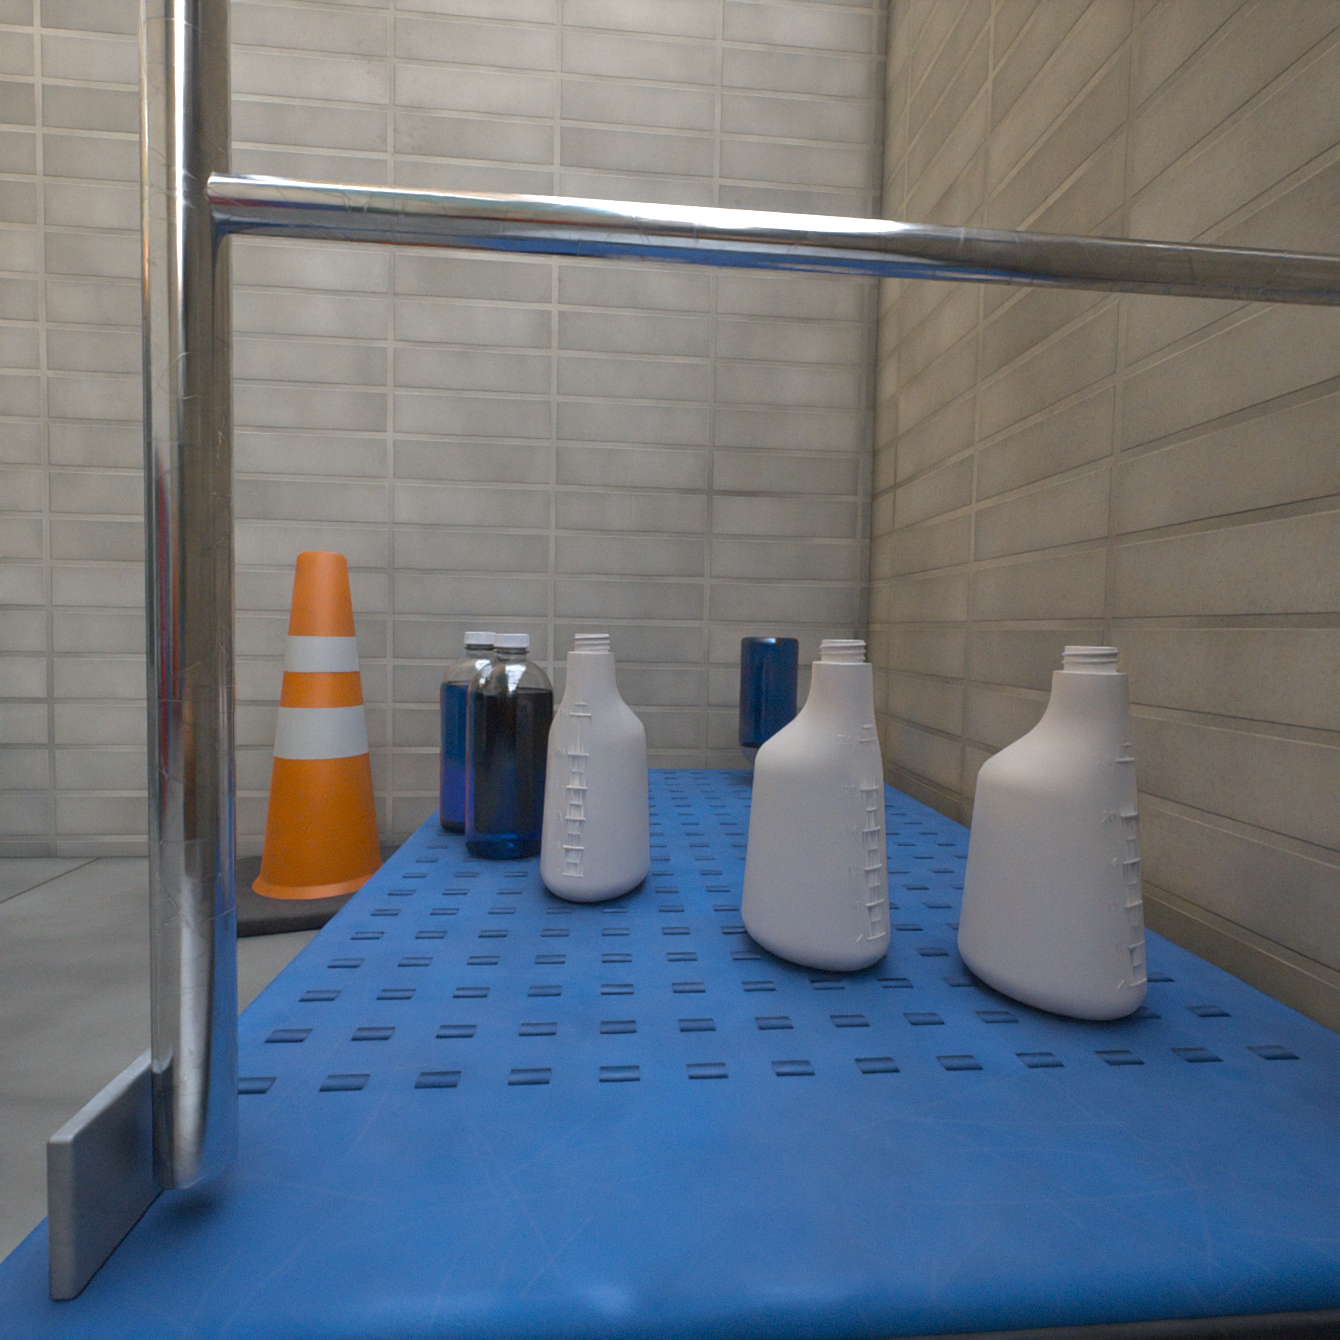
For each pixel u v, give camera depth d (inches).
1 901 37.94
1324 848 17.60
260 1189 10.44
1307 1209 10.47
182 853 9.38
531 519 46.63
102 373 44.02
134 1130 9.70
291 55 44.09
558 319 46.19
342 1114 12.07
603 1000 15.96
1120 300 25.00
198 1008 9.56
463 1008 15.50
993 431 33.19
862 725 17.29
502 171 45.47
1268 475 19.26
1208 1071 13.79
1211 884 20.86
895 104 45.53
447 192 9.47
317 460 45.33
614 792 21.39
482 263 45.62
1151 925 23.11
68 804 45.02
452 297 45.56
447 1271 9.17
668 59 46.01
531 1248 9.54
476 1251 9.48
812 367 47.73
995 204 33.34
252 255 44.43
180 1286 8.89
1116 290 10.57
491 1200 10.32
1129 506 24.40
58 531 44.23
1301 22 18.54
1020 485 30.92
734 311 47.12
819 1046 14.35
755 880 18.29
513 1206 10.23
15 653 44.34
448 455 46.00
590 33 45.53
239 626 45.40
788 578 48.26
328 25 44.19
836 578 48.54
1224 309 20.74
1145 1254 9.66
